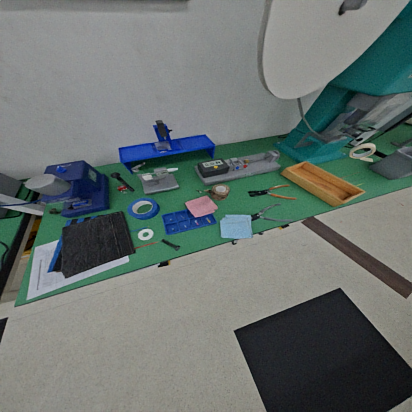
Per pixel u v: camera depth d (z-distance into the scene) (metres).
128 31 0.360
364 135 0.774
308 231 1.215
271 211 0.535
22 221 0.518
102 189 0.557
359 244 1.141
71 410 0.657
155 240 0.466
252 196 0.572
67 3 0.302
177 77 0.479
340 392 0.679
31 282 0.392
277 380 0.703
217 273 1.015
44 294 0.374
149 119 0.586
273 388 0.688
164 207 0.550
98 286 0.969
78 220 0.500
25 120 0.469
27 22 0.309
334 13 0.267
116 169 0.697
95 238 0.448
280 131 0.900
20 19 0.303
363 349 0.768
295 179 0.610
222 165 0.570
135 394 0.685
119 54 0.392
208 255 1.094
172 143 0.654
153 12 0.344
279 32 0.270
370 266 1.036
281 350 0.768
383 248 1.119
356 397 0.670
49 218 0.522
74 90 0.435
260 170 0.624
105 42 0.365
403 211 1.337
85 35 0.346
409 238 1.170
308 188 0.582
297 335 0.804
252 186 0.618
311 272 1.015
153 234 0.480
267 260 1.068
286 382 0.699
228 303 0.905
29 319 0.862
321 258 1.075
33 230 1.024
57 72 0.390
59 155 0.619
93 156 0.674
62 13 0.311
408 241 1.154
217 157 0.754
